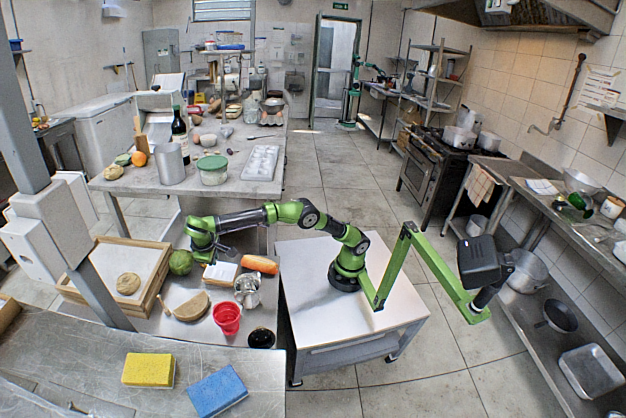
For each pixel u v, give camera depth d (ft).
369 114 17.053
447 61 9.302
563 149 4.392
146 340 1.398
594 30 3.053
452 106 9.227
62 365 1.082
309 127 15.206
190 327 2.330
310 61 15.170
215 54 4.518
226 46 4.561
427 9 6.399
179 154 2.875
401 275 3.526
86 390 1.007
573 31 3.596
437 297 5.023
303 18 13.776
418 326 3.046
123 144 9.063
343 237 2.786
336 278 3.271
